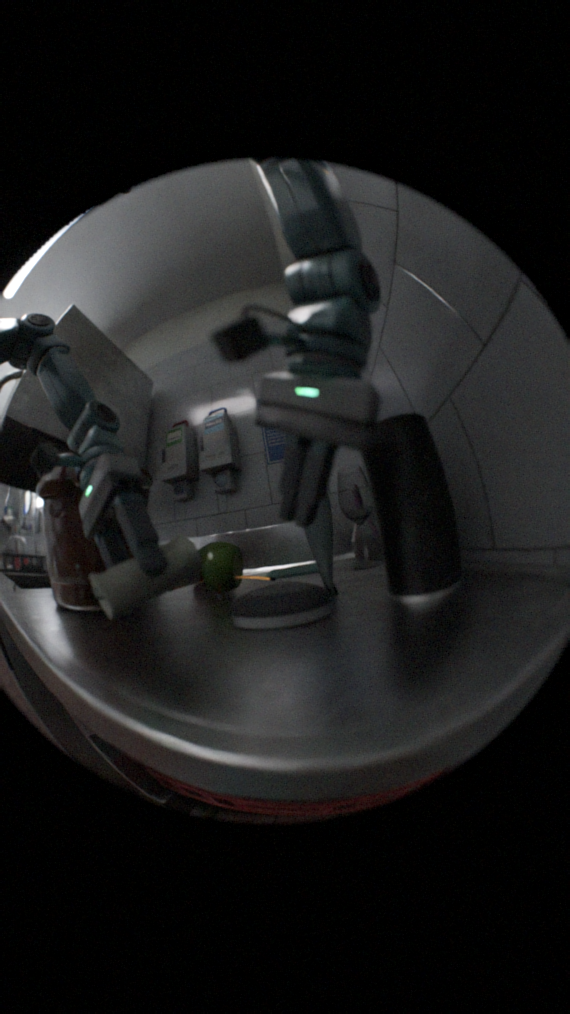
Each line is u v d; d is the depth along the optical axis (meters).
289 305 0.989
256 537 0.731
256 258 0.848
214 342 0.103
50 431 0.386
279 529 0.721
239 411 0.872
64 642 0.108
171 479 0.770
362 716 0.054
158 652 0.142
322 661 0.118
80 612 0.218
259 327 0.095
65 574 0.221
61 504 0.237
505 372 0.091
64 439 0.444
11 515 1.263
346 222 0.063
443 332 0.155
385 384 0.384
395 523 0.203
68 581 0.221
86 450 0.190
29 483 0.622
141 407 0.862
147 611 0.278
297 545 0.699
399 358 0.290
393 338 0.279
